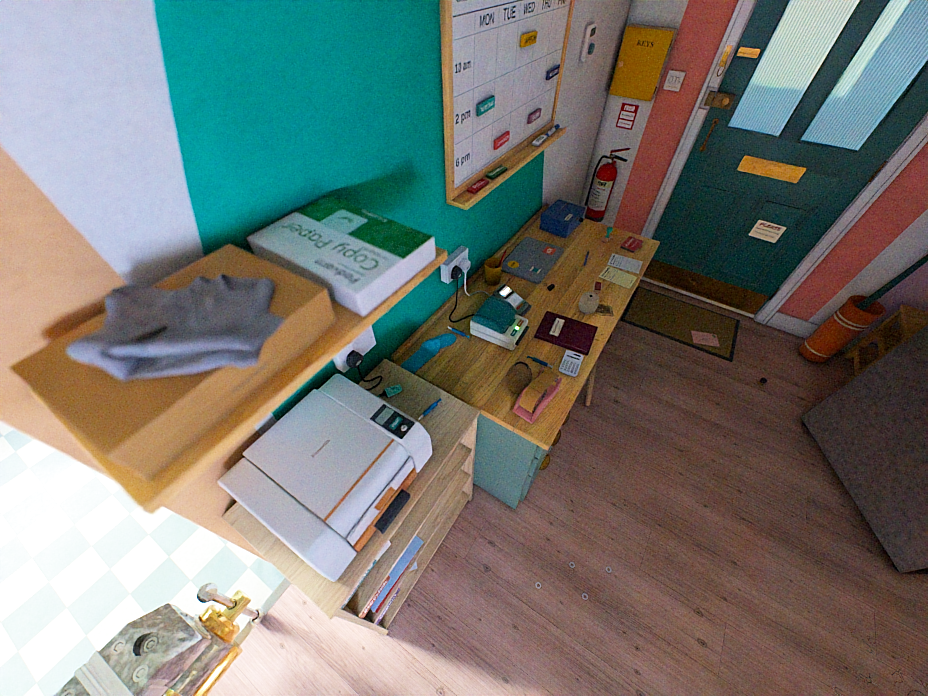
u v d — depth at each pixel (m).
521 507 1.755
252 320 0.518
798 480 1.847
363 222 0.748
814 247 2.147
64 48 0.438
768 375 2.275
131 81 0.497
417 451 0.957
